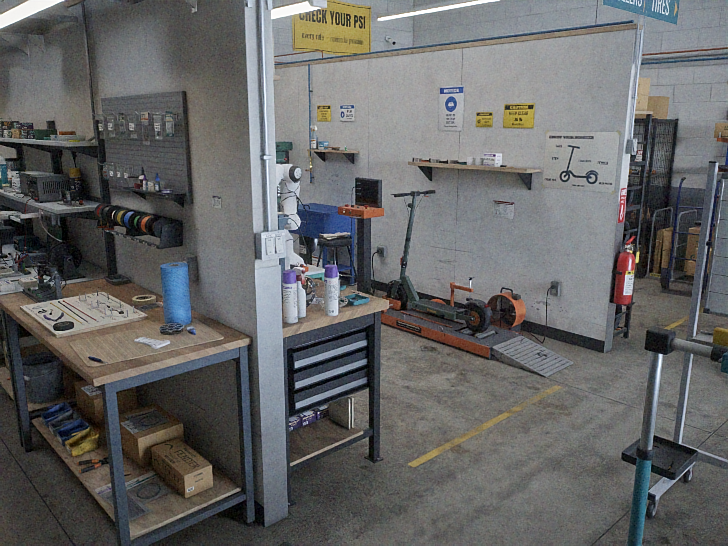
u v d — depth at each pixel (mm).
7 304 3057
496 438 3562
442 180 5845
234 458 2896
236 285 2631
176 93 2718
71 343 2502
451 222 5843
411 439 3549
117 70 3198
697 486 3092
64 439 3091
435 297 6138
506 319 5540
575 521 2818
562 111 4838
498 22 8845
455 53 5507
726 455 3382
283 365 2682
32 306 2968
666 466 2285
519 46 5027
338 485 3096
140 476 2820
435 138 5829
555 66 4823
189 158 2759
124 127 3106
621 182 4596
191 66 2626
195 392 3102
